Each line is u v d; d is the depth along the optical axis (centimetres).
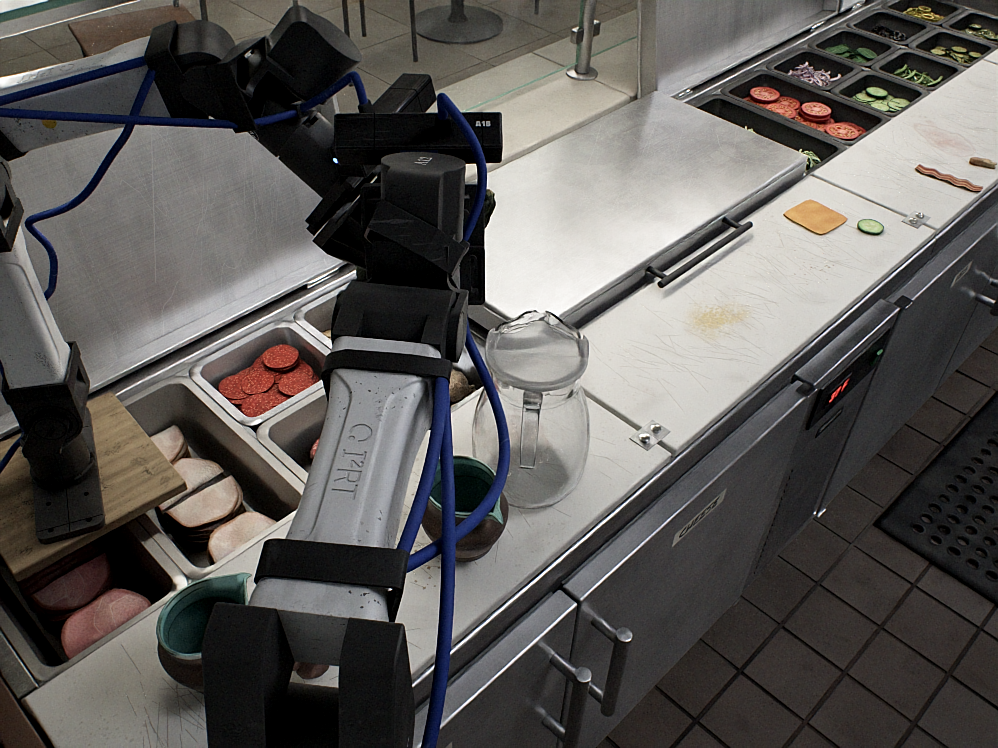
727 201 153.0
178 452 125.0
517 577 101.7
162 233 124.8
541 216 148.2
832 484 201.6
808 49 214.4
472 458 101.7
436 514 98.1
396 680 41.7
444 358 57.2
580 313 133.6
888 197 162.1
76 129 79.1
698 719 187.1
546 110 182.8
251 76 79.2
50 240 114.7
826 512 227.0
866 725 186.7
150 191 121.5
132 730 87.9
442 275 60.7
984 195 166.5
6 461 103.3
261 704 42.6
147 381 125.9
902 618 205.4
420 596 99.6
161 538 107.8
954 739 185.1
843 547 219.4
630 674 157.8
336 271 143.3
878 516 227.0
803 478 178.5
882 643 200.6
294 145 82.4
